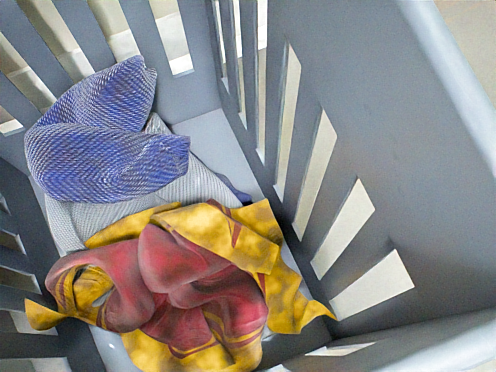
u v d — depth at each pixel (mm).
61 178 529
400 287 690
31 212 652
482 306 244
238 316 504
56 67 540
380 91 249
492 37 761
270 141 521
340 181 365
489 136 190
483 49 757
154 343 536
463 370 178
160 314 535
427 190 247
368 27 234
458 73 194
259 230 555
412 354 178
